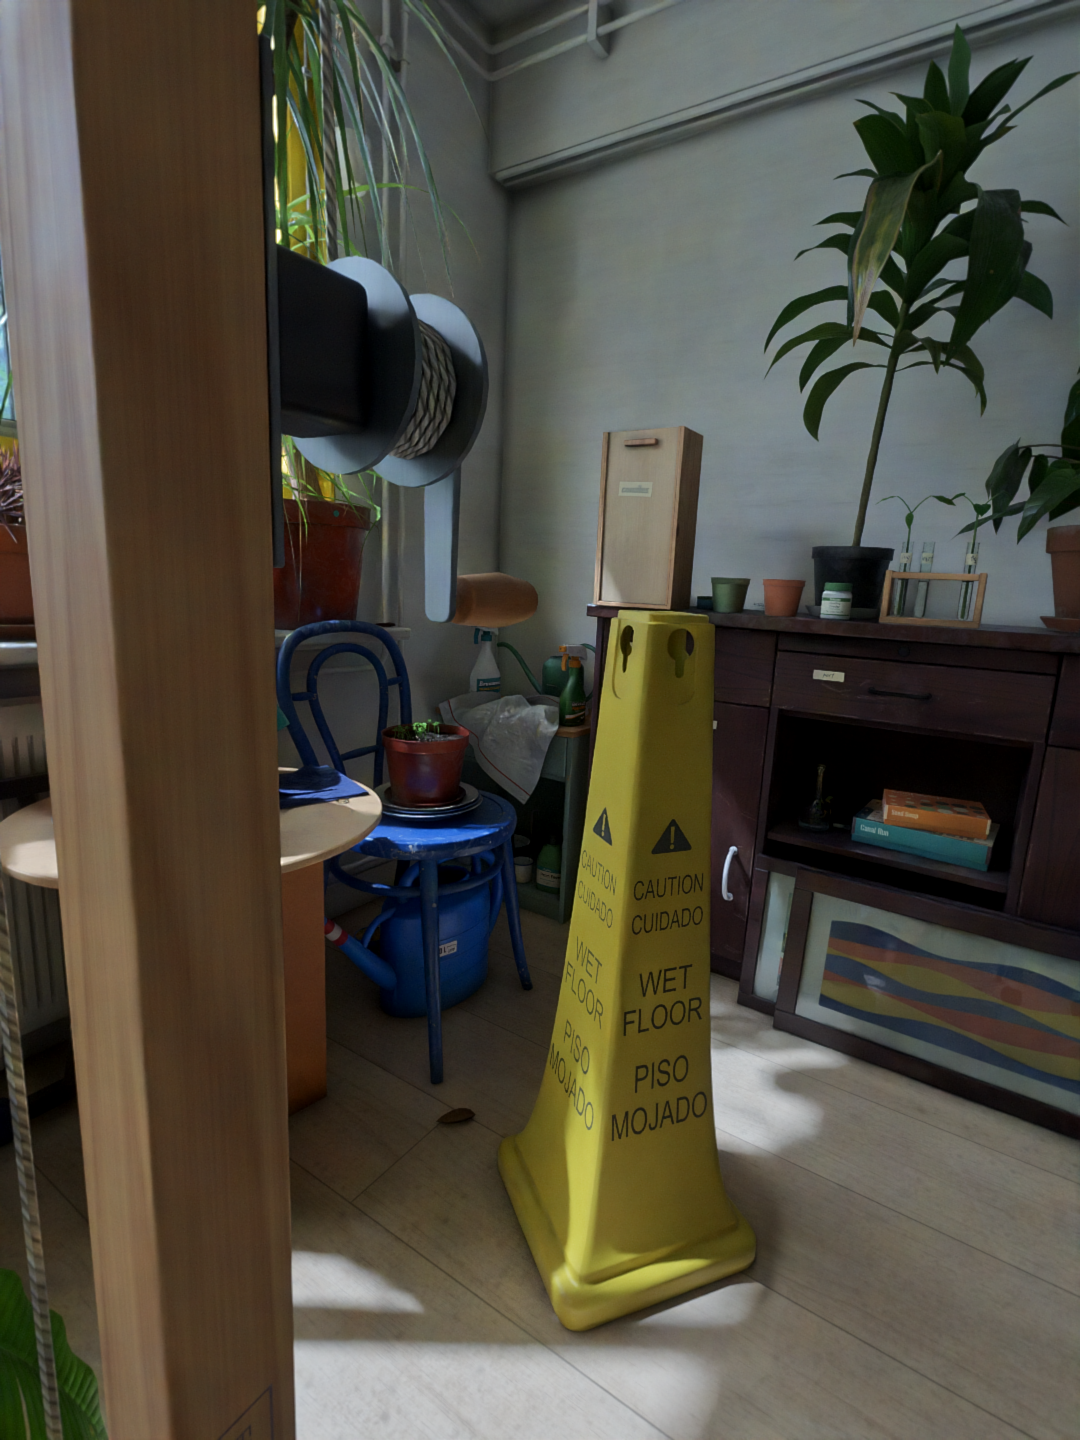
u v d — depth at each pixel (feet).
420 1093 4.395
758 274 6.029
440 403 0.802
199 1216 0.686
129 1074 0.637
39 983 4.182
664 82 5.892
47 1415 0.807
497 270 7.204
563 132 6.434
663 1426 2.714
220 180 0.565
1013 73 3.847
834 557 5.324
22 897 4.033
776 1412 2.778
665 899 3.091
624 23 5.799
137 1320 0.702
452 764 4.836
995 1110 4.476
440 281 6.582
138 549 0.552
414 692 7.065
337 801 3.742
